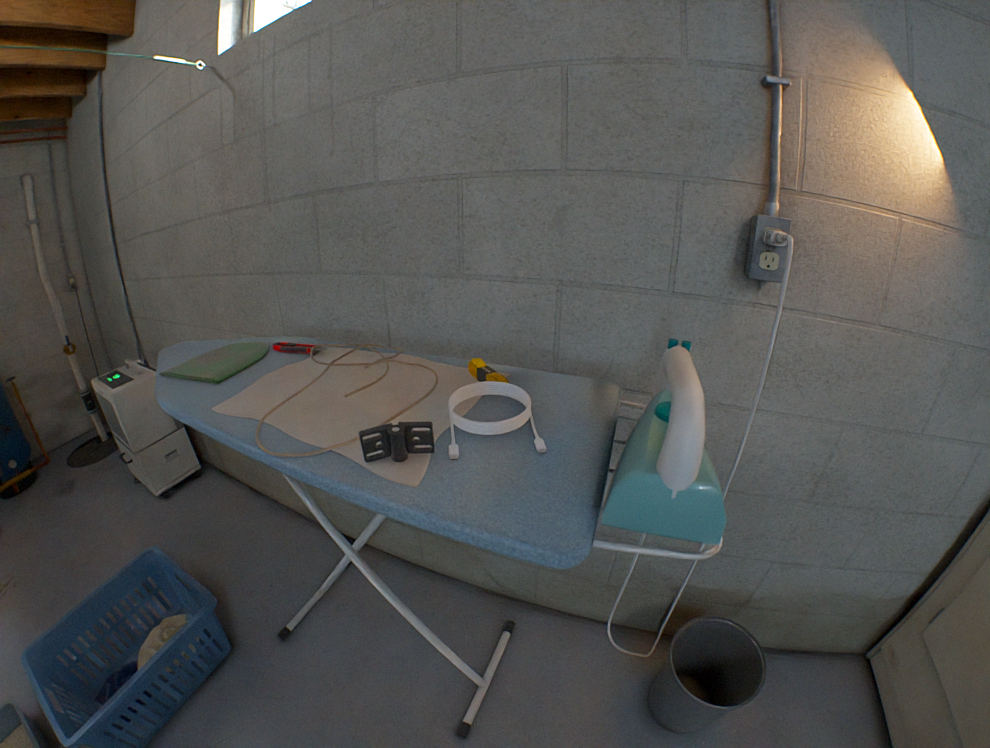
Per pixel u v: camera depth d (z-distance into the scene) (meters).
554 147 0.591
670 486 0.290
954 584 0.475
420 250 0.762
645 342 0.668
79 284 1.683
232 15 0.716
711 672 0.754
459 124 0.629
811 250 0.494
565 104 0.553
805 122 0.420
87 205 1.403
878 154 0.385
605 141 0.557
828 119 0.402
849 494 0.602
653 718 0.714
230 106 0.791
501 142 0.618
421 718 0.741
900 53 0.296
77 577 0.885
